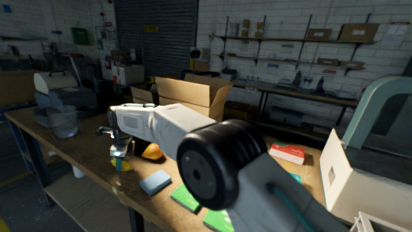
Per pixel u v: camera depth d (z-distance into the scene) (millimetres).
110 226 1119
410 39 2290
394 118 2282
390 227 409
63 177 1484
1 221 1310
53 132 916
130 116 426
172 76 1061
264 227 179
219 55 3435
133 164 720
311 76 2977
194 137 216
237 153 207
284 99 3312
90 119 1099
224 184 190
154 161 748
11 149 2139
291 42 2974
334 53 2728
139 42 4704
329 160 658
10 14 4002
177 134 273
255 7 3088
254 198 180
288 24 2917
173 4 3840
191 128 258
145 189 587
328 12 2600
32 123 993
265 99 3378
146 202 551
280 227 164
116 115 519
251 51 3350
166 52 4326
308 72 2982
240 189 192
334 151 632
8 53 3987
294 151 842
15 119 1025
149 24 4331
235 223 211
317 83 2963
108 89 1502
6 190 1574
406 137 2252
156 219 512
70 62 4851
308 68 2963
